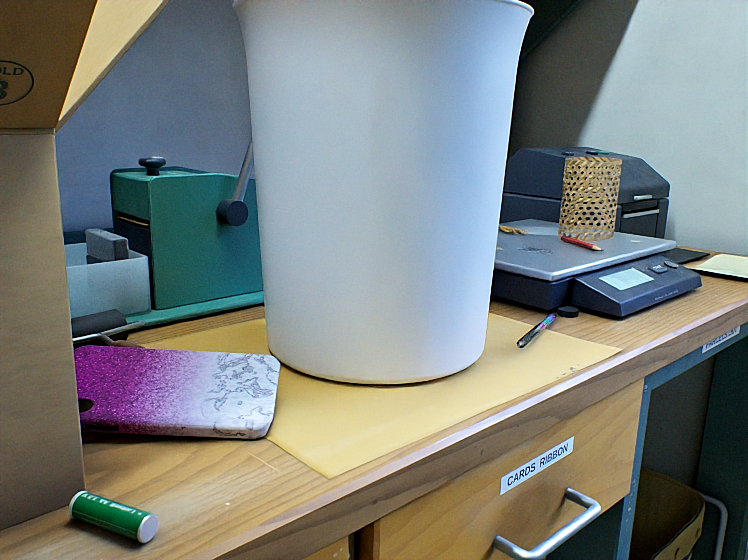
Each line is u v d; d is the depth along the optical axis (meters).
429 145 0.491
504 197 1.185
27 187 0.328
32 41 0.279
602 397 0.614
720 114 1.146
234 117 1.080
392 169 0.491
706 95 1.157
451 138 0.497
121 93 0.950
